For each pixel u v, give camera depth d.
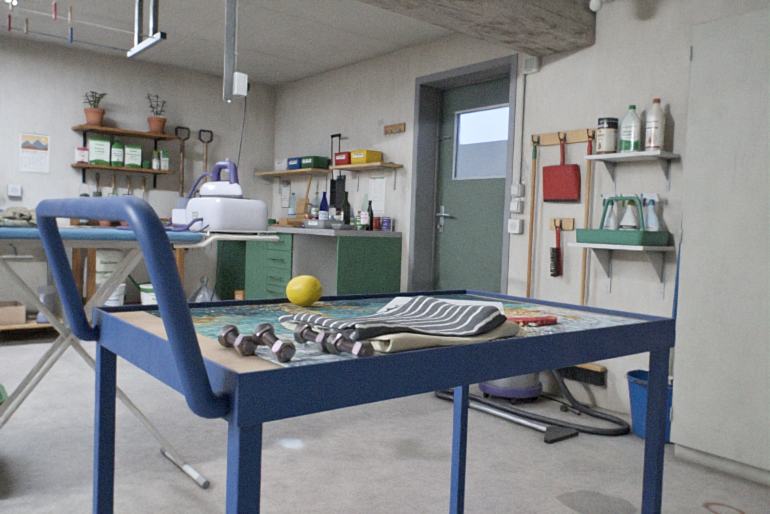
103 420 0.949
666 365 1.079
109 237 1.996
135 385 3.575
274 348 0.662
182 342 0.558
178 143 5.759
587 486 2.386
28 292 2.022
